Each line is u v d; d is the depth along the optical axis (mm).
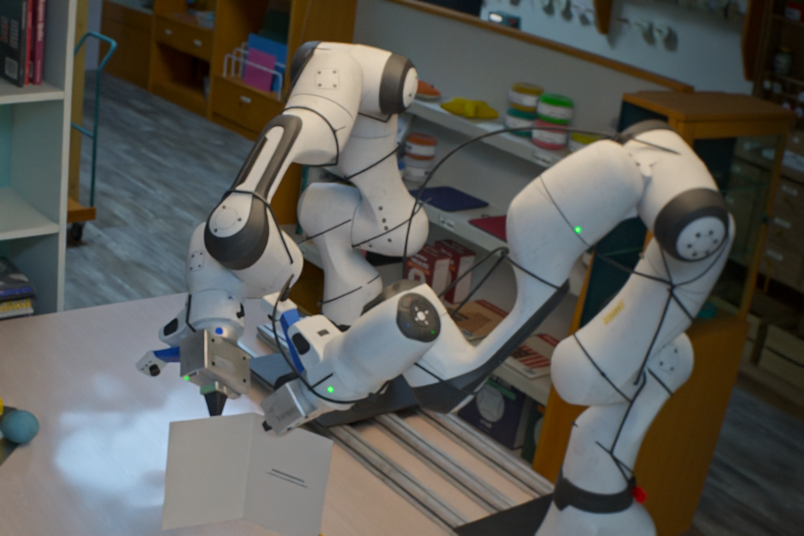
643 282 1472
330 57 1737
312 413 1487
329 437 2082
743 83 4388
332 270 2110
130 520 1785
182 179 6236
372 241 2053
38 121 2638
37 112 2636
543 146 3074
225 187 6164
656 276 1448
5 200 2750
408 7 3673
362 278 2107
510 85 3336
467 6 7033
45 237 2697
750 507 3457
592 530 1636
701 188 1286
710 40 4496
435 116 3374
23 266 2852
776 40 4294
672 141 1360
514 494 1946
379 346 1373
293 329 1473
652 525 1683
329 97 1707
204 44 7422
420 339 1360
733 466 3712
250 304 2636
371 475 1974
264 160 1634
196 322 1654
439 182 3661
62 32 2454
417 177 3615
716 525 3347
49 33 2517
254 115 7040
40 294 2777
